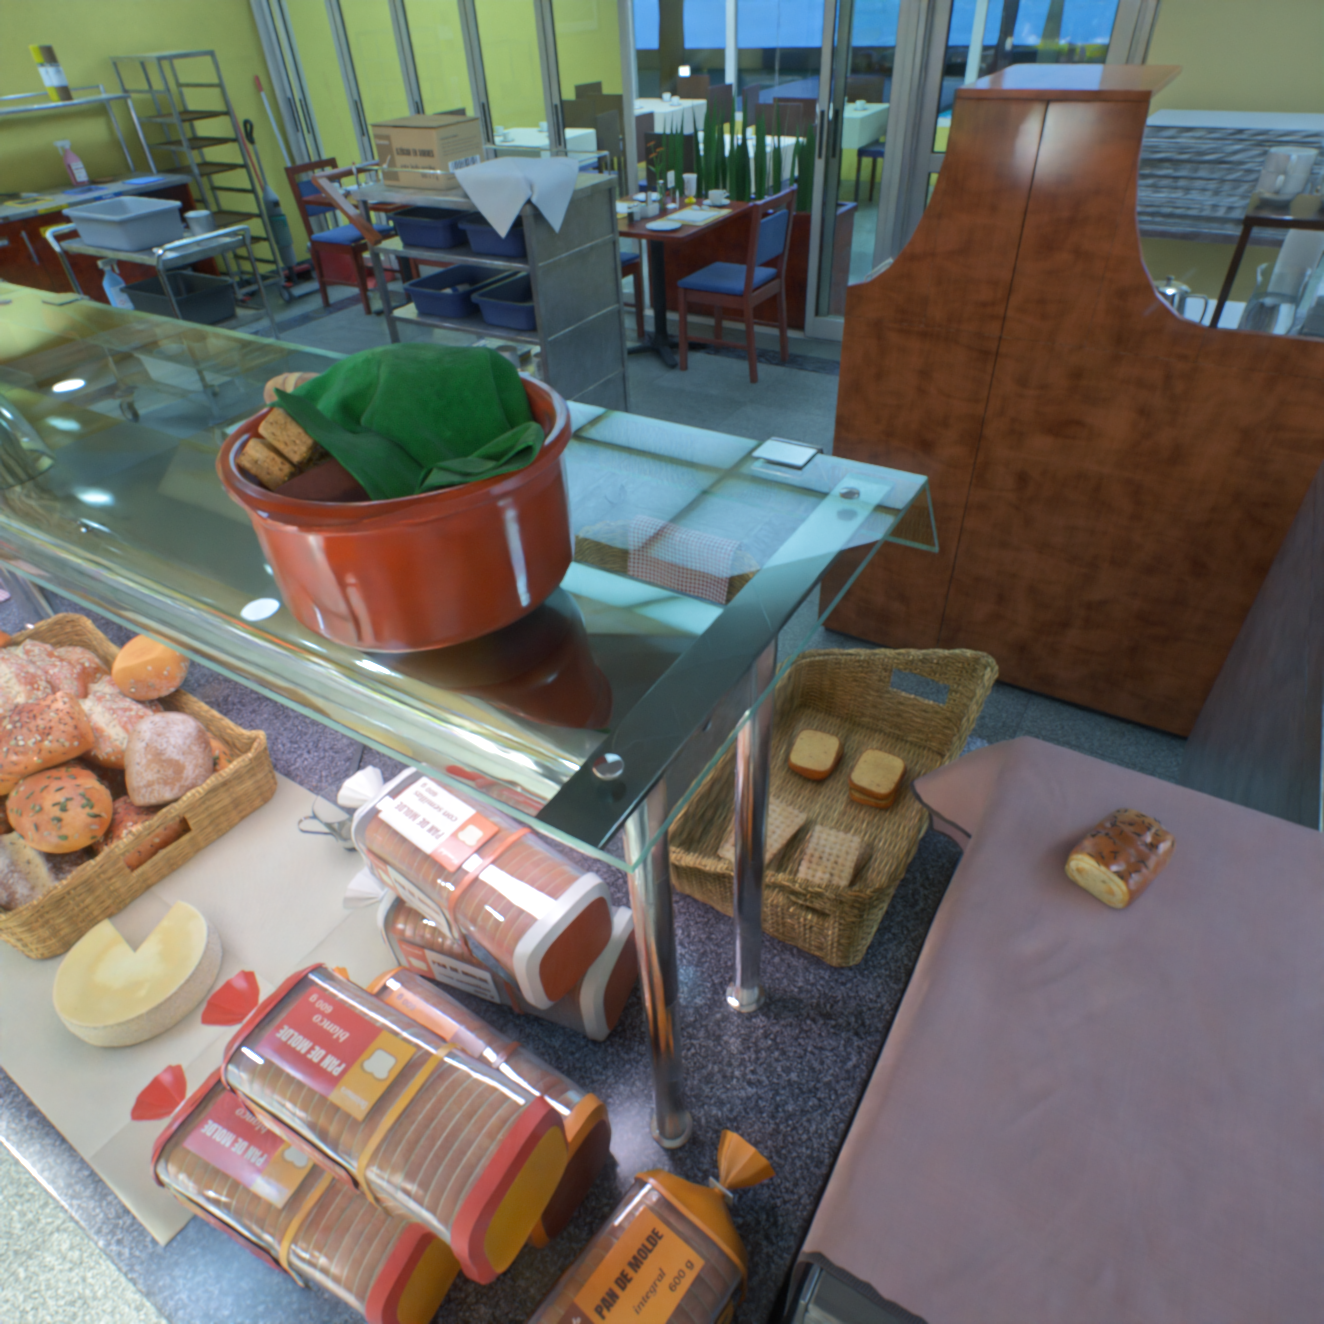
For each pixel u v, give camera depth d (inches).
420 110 221.65
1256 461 74.95
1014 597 94.78
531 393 24.26
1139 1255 15.43
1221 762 65.59
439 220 109.40
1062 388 79.98
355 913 41.18
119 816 42.74
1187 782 77.90
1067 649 94.94
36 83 196.05
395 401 22.62
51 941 39.21
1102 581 88.44
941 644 103.47
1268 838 22.40
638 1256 25.81
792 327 207.62
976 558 94.55
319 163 224.57
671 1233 26.27
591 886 31.02
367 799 37.38
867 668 47.43
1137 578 86.34
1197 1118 17.19
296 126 248.76
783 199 166.09
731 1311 26.32
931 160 168.20
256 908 41.66
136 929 41.01
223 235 149.20
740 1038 35.57
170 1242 30.62
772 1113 33.18
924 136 166.48
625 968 35.46
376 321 226.42
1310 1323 14.55
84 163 208.85
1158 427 77.55
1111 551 86.19
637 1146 32.47
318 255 230.29
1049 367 79.55
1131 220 69.95
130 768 41.97
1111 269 72.61
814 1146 32.19
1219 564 81.42
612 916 33.19
